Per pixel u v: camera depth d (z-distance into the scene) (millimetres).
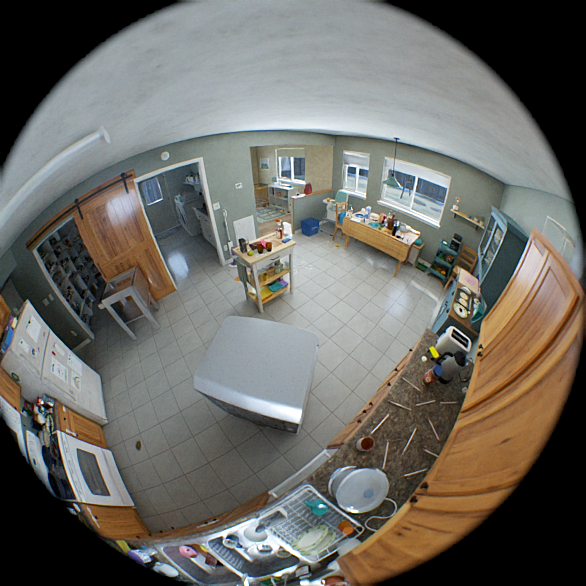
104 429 1250
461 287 1694
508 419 145
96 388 1479
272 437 1510
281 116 1428
